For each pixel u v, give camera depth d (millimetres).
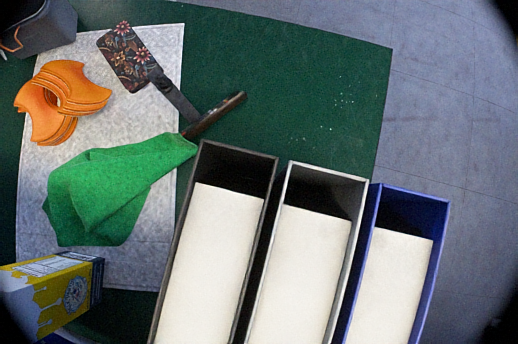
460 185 1266
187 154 467
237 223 170
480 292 1190
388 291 163
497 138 1297
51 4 416
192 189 172
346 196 195
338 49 513
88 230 441
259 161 194
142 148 478
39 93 463
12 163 490
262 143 489
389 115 1317
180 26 519
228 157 218
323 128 492
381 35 1378
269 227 197
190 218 171
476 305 1181
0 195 481
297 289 164
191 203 172
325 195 259
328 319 161
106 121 494
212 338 160
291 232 169
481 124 1308
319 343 159
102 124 494
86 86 463
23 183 480
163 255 461
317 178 208
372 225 161
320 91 502
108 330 446
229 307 163
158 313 159
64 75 450
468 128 1305
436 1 1412
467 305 1183
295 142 489
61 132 463
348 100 499
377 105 497
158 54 511
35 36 455
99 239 460
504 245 1220
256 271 219
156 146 483
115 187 452
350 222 169
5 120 503
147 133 490
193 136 466
